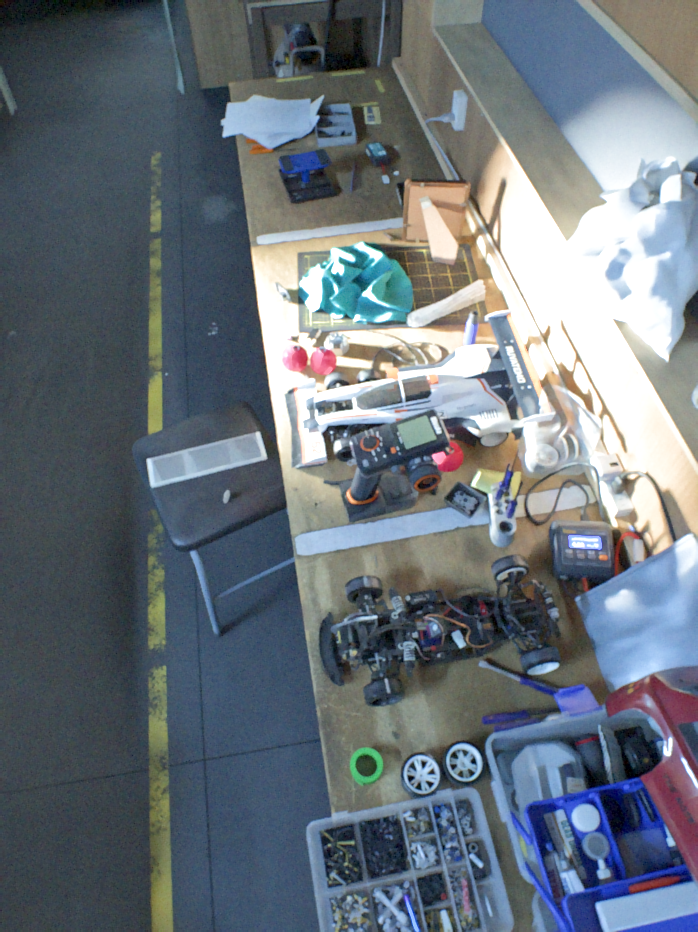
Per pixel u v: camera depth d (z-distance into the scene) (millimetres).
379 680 1002
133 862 1569
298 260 1682
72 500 2182
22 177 3338
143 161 3387
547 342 1447
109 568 2033
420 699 1044
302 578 1172
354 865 898
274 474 1680
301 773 1680
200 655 1867
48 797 1657
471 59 1742
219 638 1895
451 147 1899
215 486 1661
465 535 1214
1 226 3093
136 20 4471
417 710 1035
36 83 3959
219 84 3829
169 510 1625
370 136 2035
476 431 1270
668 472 1051
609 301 1115
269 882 1540
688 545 990
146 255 2928
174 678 1830
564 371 1383
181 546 1578
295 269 1666
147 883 1543
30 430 2360
